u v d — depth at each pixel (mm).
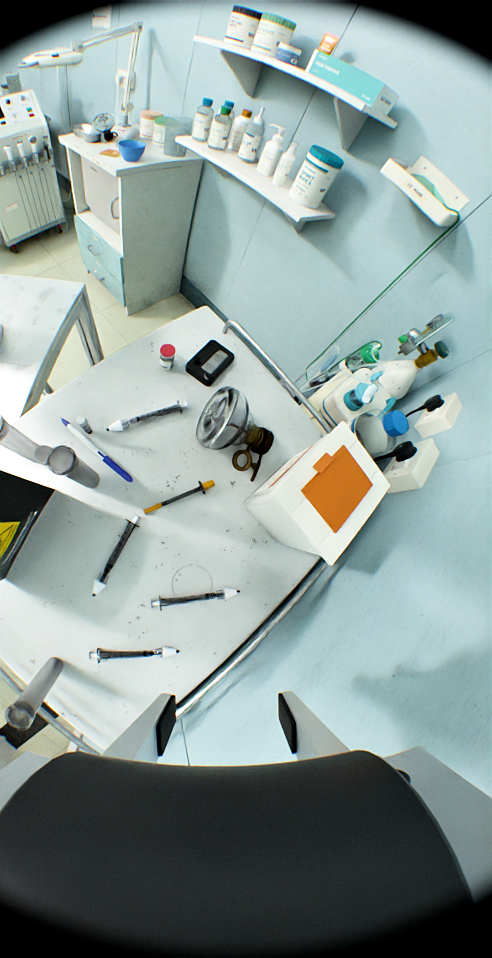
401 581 283
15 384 422
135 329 1393
